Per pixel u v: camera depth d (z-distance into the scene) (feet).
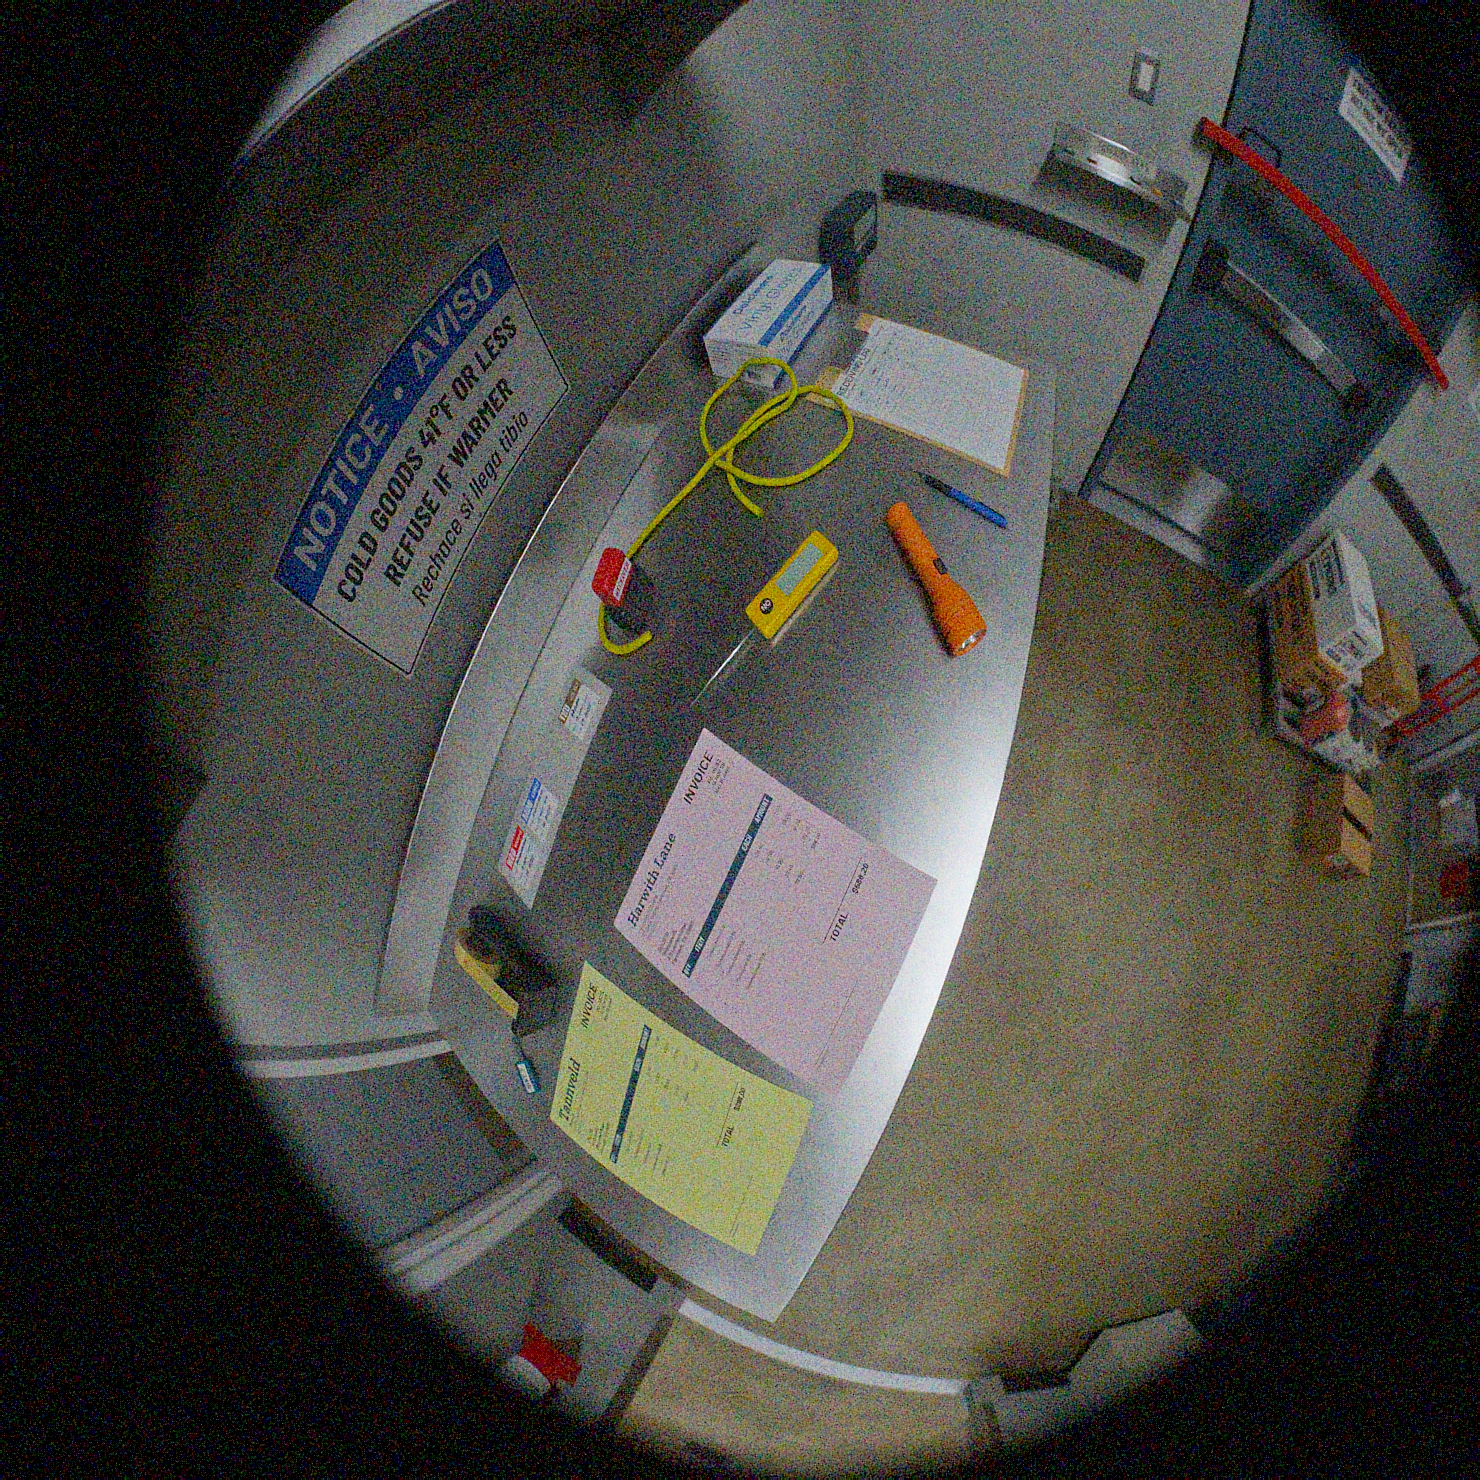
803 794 1.309
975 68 2.047
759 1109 0.911
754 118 1.683
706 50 1.151
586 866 1.237
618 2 0.469
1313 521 2.885
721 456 1.873
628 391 1.671
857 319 2.224
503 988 0.964
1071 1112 2.486
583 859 1.246
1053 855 3.634
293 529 0.452
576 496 1.570
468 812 1.251
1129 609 4.538
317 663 0.588
